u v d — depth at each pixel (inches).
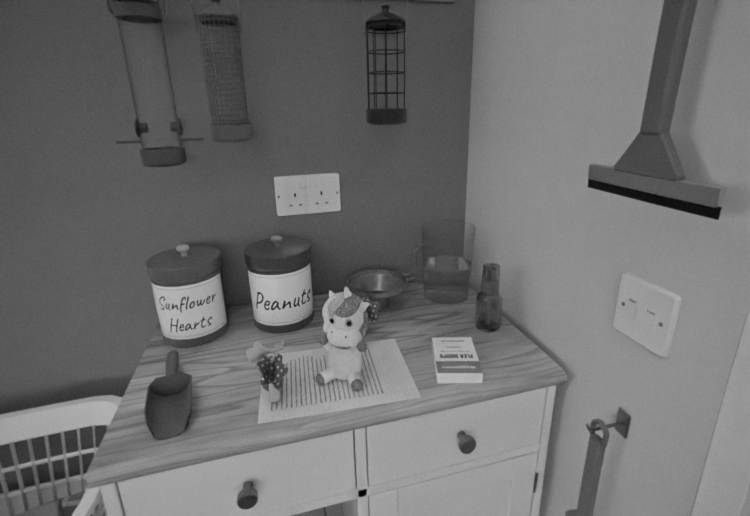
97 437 38.84
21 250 32.60
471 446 26.78
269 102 34.24
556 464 31.48
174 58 31.50
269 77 33.67
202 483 23.52
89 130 31.41
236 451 22.68
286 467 24.77
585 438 28.05
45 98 30.13
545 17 27.73
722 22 17.44
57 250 33.26
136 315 36.46
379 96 36.50
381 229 40.33
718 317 18.72
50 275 33.67
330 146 36.66
